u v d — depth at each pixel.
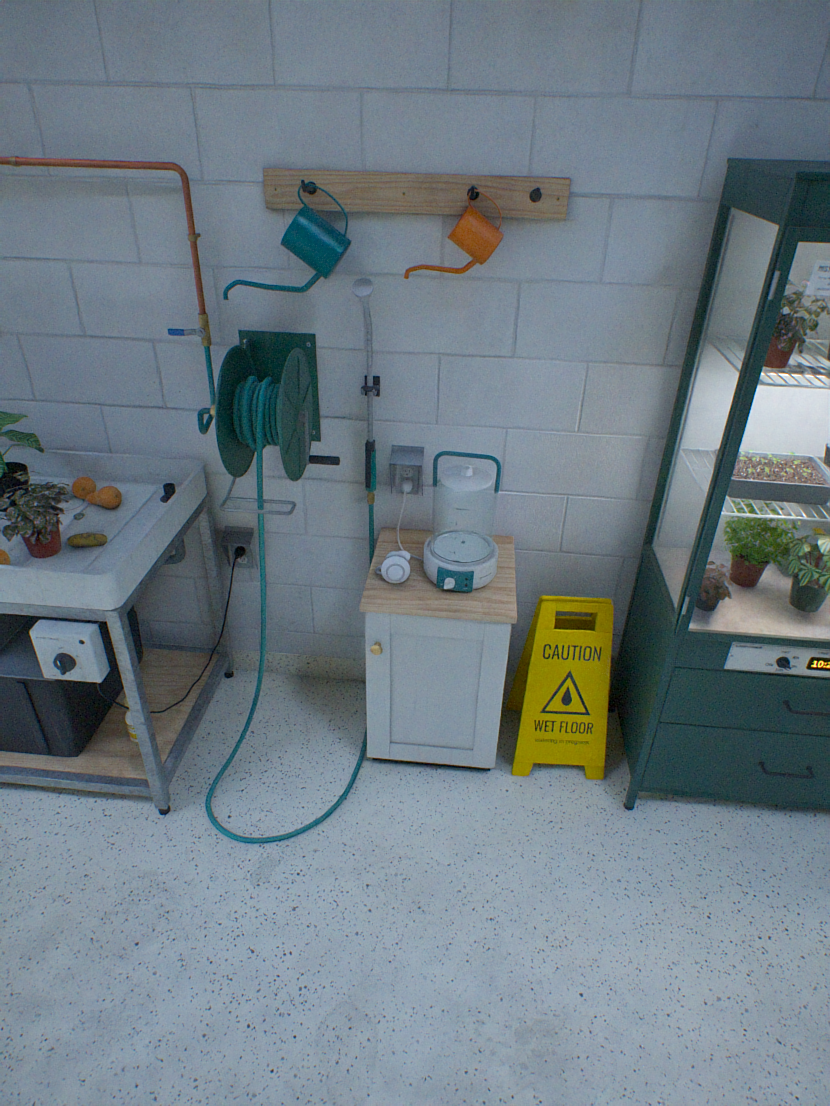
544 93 1.617
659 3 1.513
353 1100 1.502
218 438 1.726
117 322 1.996
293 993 1.681
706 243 1.745
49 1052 1.566
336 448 2.133
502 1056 1.578
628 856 2.013
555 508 2.166
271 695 2.533
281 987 1.692
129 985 1.688
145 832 2.045
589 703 2.150
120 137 1.750
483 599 1.931
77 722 2.092
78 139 1.762
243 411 1.772
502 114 1.646
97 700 2.201
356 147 1.711
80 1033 1.599
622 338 1.883
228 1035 1.602
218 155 1.749
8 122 1.757
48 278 1.950
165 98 1.696
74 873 1.931
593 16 1.536
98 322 2.001
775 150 1.630
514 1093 1.519
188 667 2.480
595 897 1.905
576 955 1.772
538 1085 1.533
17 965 1.722
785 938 1.821
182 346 2.014
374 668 2.022
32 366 2.091
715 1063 1.576
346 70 1.631
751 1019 1.655
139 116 1.722
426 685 2.047
